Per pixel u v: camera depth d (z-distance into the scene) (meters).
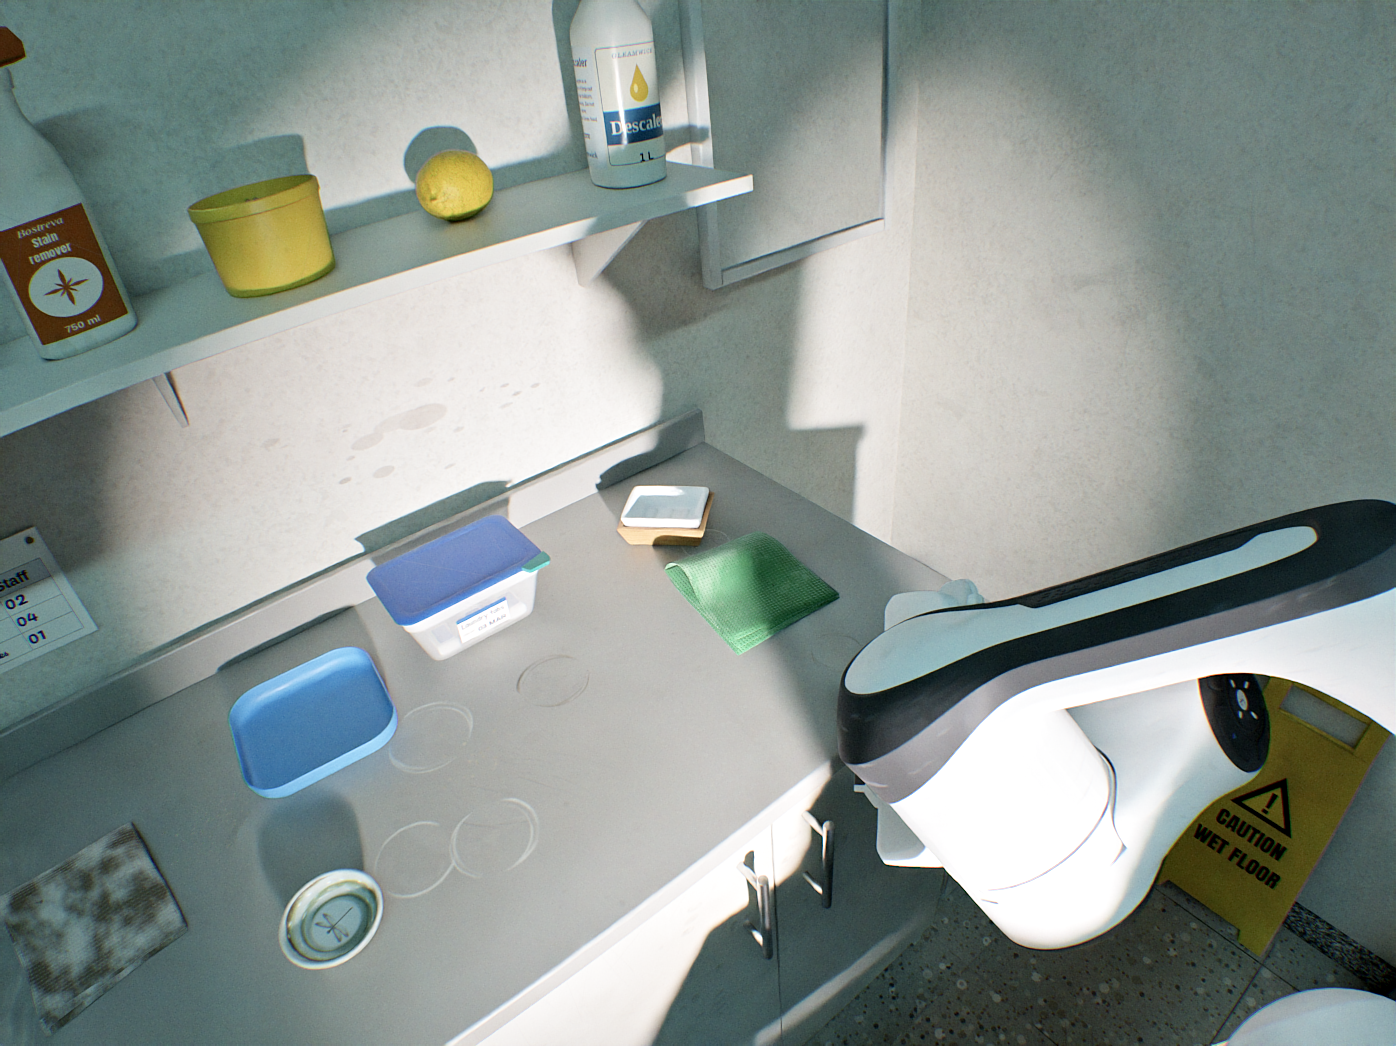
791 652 0.908
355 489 1.001
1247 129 0.942
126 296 0.638
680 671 0.898
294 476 0.943
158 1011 0.609
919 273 1.493
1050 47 1.100
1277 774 1.258
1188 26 0.938
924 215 1.425
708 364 1.289
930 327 1.530
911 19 1.232
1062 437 1.398
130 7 0.633
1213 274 1.066
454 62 0.847
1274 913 1.321
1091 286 1.228
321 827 0.762
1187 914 1.461
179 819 0.776
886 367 1.596
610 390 1.188
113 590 0.857
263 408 0.885
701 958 0.848
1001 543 1.626
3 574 0.767
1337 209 0.898
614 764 0.800
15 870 0.726
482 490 1.123
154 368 0.596
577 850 0.724
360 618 1.022
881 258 1.442
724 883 0.800
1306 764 1.212
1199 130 0.992
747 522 1.124
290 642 0.994
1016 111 1.192
